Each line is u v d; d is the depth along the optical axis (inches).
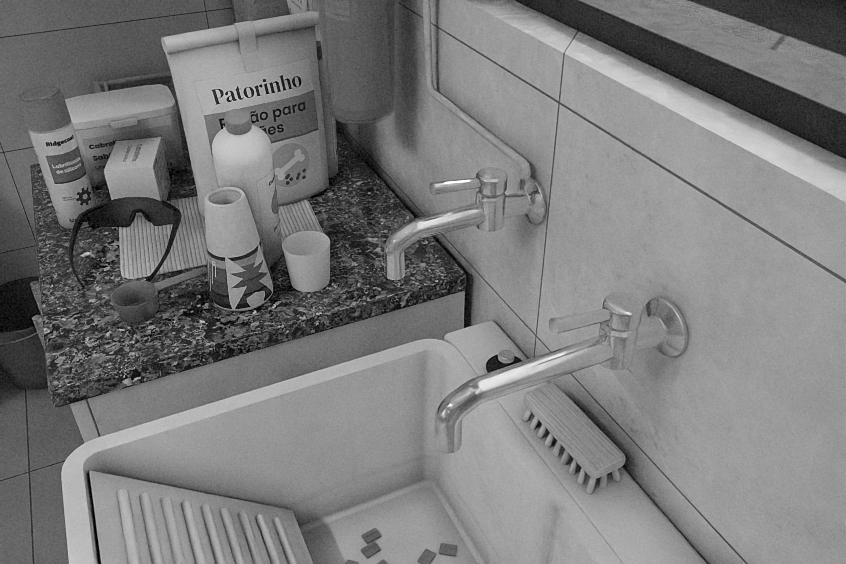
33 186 49.34
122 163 44.59
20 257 87.54
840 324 20.09
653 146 25.14
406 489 42.54
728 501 26.23
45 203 47.47
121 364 34.95
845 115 20.62
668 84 25.73
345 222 45.25
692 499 28.12
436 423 24.25
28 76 78.02
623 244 28.06
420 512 41.35
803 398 21.92
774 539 24.57
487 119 35.36
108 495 31.94
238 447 35.98
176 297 39.20
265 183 37.05
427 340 38.63
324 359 39.86
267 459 37.14
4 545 68.25
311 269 38.46
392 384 38.27
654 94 25.00
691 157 23.64
